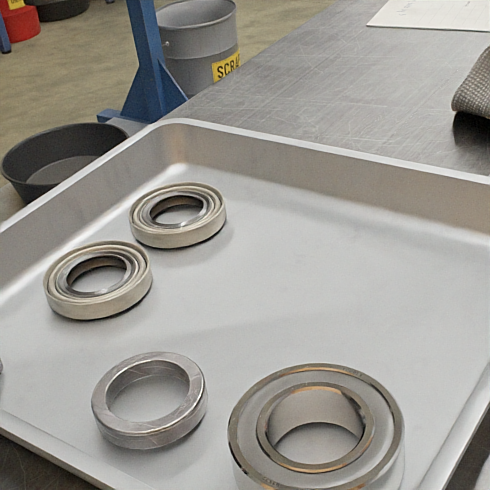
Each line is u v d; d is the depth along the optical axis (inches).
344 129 23.25
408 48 27.88
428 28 29.20
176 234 18.57
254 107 25.28
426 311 15.99
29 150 94.26
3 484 13.62
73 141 96.52
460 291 16.38
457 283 16.61
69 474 13.63
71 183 19.53
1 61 138.44
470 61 26.30
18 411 14.98
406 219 18.68
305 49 28.97
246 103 25.61
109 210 20.53
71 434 14.32
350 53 28.13
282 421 13.38
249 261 18.16
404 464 12.60
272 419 13.07
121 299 16.85
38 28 148.42
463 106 22.37
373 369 14.79
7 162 90.66
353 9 32.02
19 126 114.12
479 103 21.91
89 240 19.72
